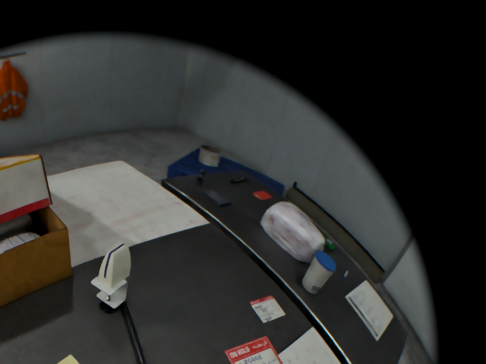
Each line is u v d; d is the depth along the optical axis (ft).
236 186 3.739
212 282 2.649
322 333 2.517
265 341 2.351
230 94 8.470
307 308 2.589
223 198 3.381
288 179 9.257
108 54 7.297
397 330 2.569
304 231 2.649
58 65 7.142
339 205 7.686
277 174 9.607
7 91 7.071
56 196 3.317
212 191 3.454
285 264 2.881
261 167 10.126
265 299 2.588
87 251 2.791
